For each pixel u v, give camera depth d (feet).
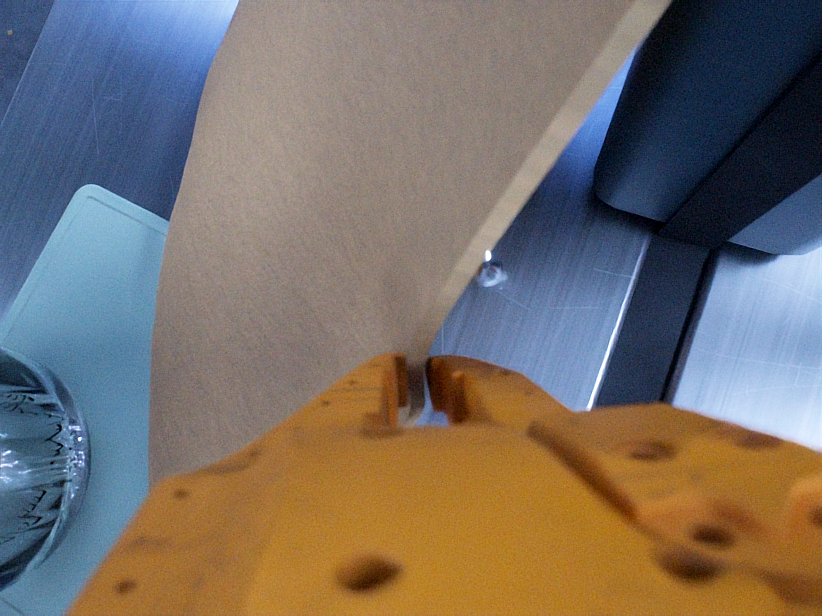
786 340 0.709
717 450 0.173
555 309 0.755
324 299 0.540
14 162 0.910
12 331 0.863
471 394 0.349
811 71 0.374
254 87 0.620
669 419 0.204
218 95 0.665
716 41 0.385
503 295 0.767
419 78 0.448
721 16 0.364
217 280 0.606
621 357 0.747
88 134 0.897
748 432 0.189
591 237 0.761
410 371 0.393
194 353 0.614
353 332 0.525
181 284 0.636
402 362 0.409
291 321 0.559
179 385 0.624
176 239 0.654
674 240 0.757
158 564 0.174
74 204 0.877
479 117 0.344
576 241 0.763
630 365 0.744
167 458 0.627
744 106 0.440
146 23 0.909
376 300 0.500
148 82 0.894
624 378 0.743
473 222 0.306
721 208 0.609
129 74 0.901
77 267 0.862
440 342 0.771
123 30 0.914
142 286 0.842
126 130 0.888
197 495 0.205
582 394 0.735
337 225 0.527
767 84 0.408
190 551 0.176
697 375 0.718
